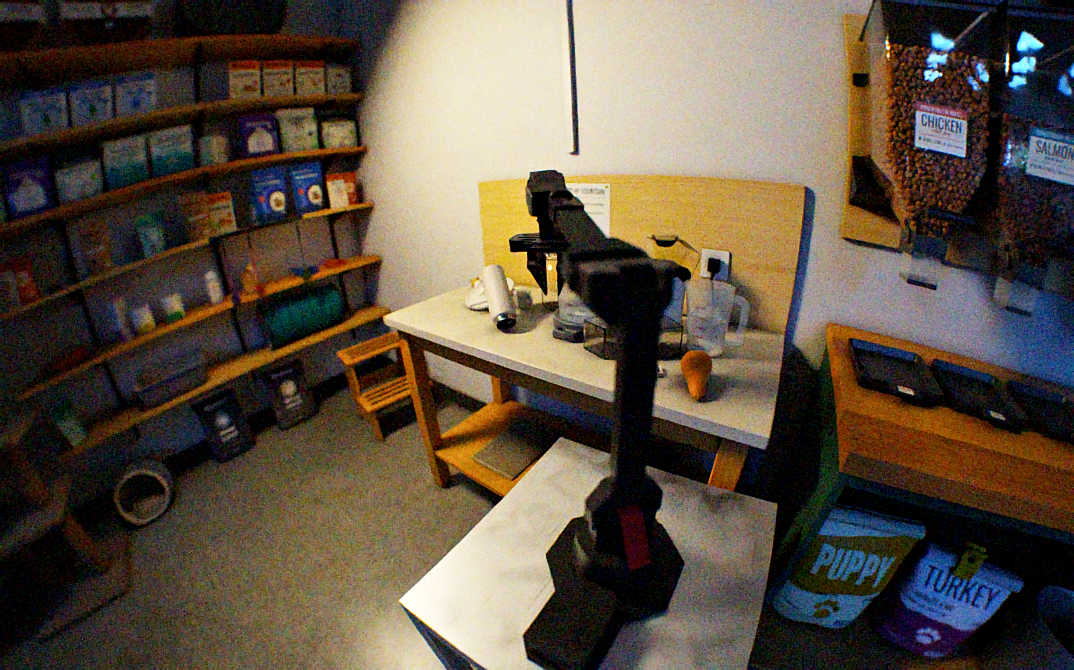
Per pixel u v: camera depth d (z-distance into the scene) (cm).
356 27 157.6
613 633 39.6
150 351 130.6
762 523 53.5
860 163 64.3
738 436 59.4
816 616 70.6
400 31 140.0
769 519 53.9
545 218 62.6
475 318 115.5
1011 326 48.4
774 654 69.6
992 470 28.7
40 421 77.9
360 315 221.4
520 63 113.5
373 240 214.1
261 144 139.9
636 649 37.8
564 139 116.3
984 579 40.5
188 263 141.5
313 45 144.1
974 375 49.0
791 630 74.6
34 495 53.7
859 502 90.4
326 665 77.0
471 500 147.0
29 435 72.6
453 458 140.2
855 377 58.6
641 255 41.8
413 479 158.4
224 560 104.4
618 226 114.7
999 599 36.5
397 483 155.7
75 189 71.3
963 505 31.2
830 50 58.6
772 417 60.3
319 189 175.8
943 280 60.4
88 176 74.6
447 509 142.3
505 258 149.3
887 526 59.6
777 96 72.9
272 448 174.5
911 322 69.6
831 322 84.9
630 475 41.8
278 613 90.0
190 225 123.4
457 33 122.8
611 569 42.8
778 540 73.4
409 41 139.2
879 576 59.4
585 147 113.0
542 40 104.9
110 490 110.2
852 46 53.4
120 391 117.2
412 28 135.0
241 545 113.3
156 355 133.8
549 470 71.5
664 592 44.4
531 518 60.5
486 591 47.4
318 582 105.0
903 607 55.6
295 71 140.5
